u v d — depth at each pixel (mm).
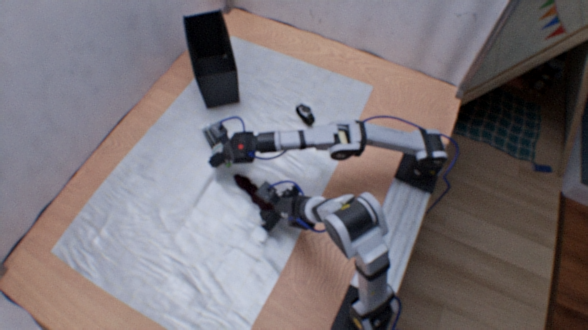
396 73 1353
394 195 1057
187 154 1150
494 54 1946
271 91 1290
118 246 992
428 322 1686
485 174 2111
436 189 2053
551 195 2048
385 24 1268
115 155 1144
